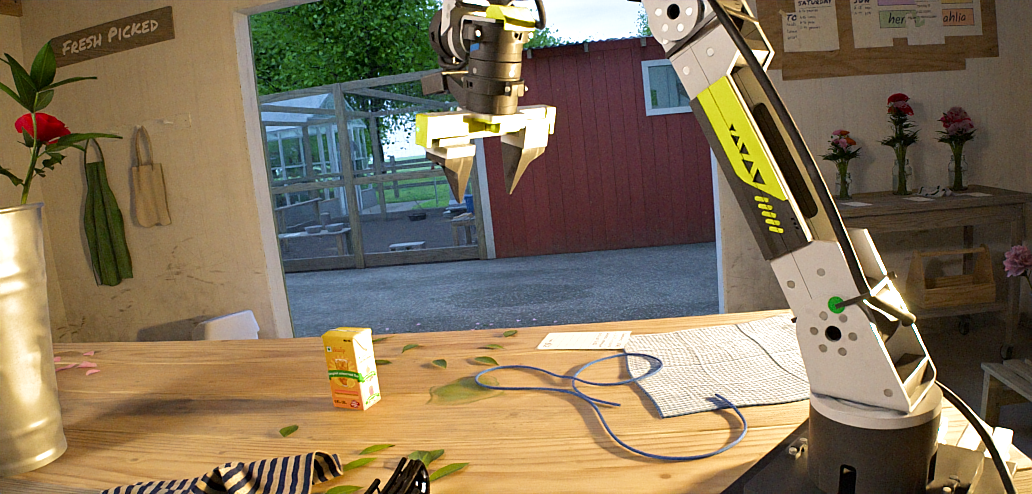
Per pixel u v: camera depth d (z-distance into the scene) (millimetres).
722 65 434
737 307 3225
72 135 700
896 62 2877
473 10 673
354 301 5405
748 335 927
